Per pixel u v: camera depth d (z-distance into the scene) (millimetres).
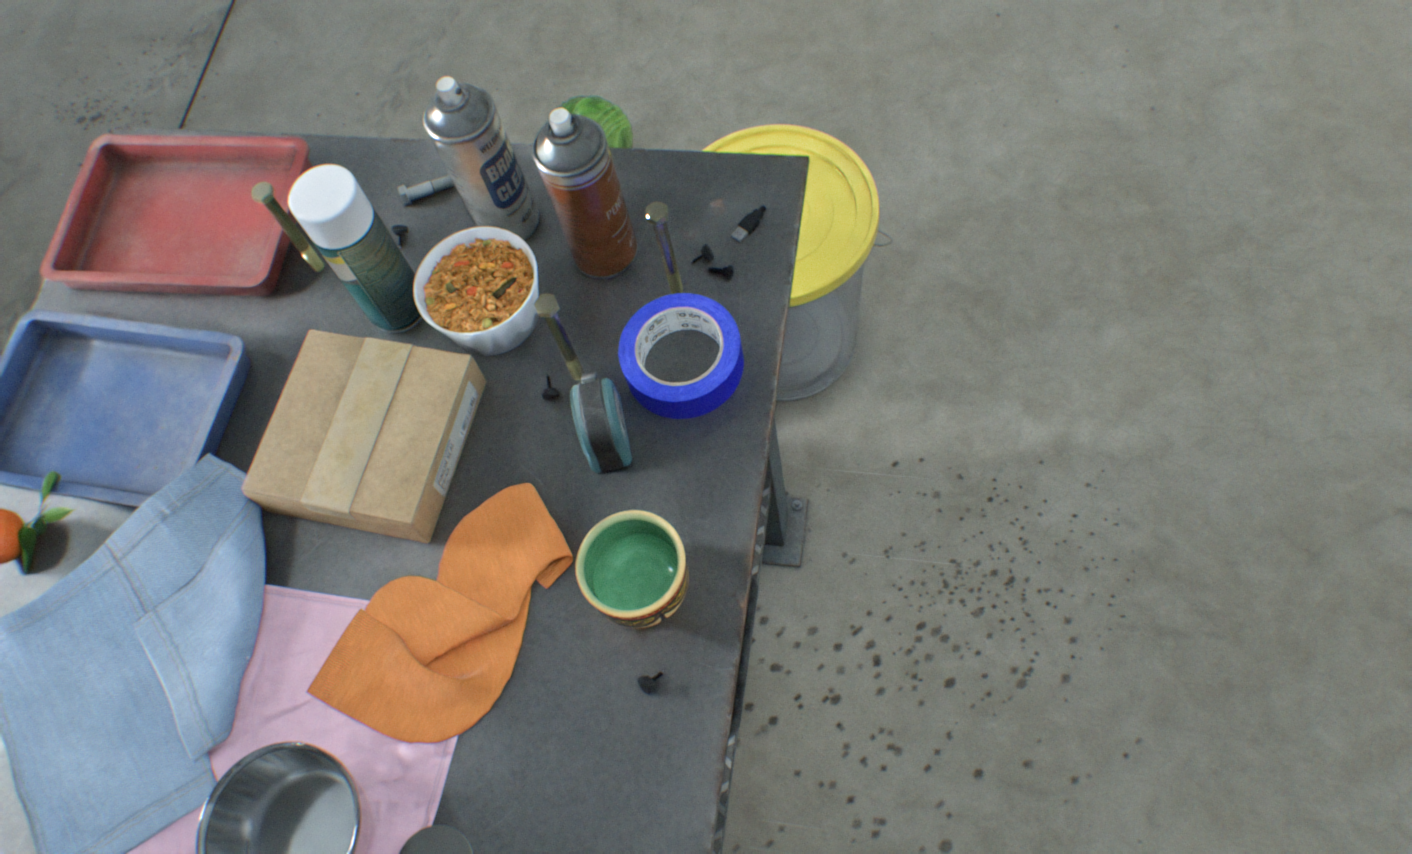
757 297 1100
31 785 981
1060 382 1960
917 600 1833
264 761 925
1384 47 2161
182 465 1100
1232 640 1744
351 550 1043
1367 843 1605
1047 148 2164
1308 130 2106
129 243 1225
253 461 1096
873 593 1848
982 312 2036
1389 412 1862
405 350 1066
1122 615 1781
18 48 2650
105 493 1062
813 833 1706
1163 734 1701
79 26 2655
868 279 2095
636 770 927
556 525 1019
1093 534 1841
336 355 1075
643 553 986
